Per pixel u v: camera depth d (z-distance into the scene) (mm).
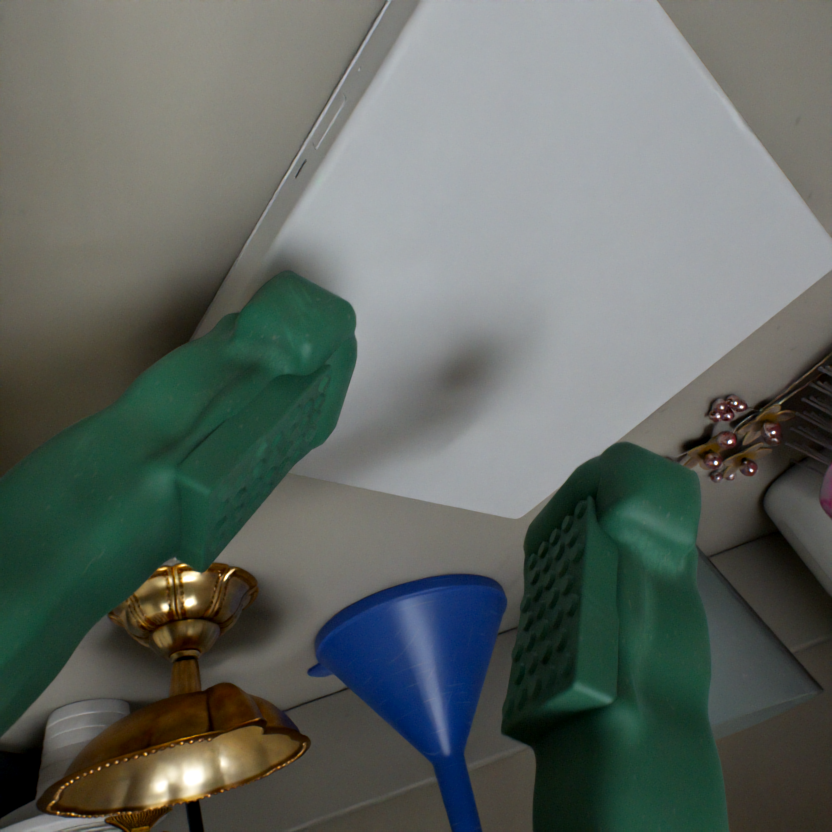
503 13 94
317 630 308
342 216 114
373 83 98
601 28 100
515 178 117
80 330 137
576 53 102
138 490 67
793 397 256
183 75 104
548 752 72
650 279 150
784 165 156
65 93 101
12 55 95
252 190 123
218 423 75
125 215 120
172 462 69
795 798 317
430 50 95
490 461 194
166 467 68
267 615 278
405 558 271
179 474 69
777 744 334
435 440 177
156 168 114
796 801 317
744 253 152
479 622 302
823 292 204
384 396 156
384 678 288
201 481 69
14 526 61
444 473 192
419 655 285
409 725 287
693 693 71
